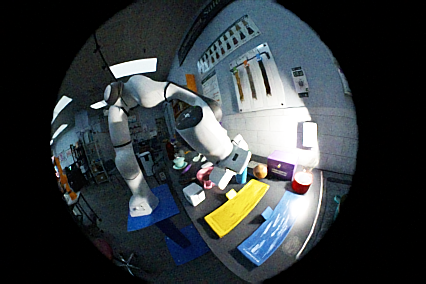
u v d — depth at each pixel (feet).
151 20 1.479
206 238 0.595
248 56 1.439
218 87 2.666
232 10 0.838
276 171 1.196
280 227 0.451
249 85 1.747
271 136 1.685
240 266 0.221
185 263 1.164
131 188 1.164
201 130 0.540
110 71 3.491
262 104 1.647
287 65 0.913
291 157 1.077
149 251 1.390
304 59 0.563
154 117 16.560
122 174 1.019
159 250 1.567
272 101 1.436
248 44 1.305
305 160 1.075
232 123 2.621
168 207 1.388
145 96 0.822
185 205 1.094
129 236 1.778
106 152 9.739
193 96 0.917
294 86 0.986
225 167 0.764
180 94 0.939
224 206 0.953
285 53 0.809
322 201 0.320
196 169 2.095
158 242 1.937
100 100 6.127
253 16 0.669
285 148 1.446
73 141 5.474
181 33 3.134
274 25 0.534
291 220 0.445
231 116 2.576
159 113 16.982
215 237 0.594
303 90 0.832
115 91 0.735
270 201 0.826
